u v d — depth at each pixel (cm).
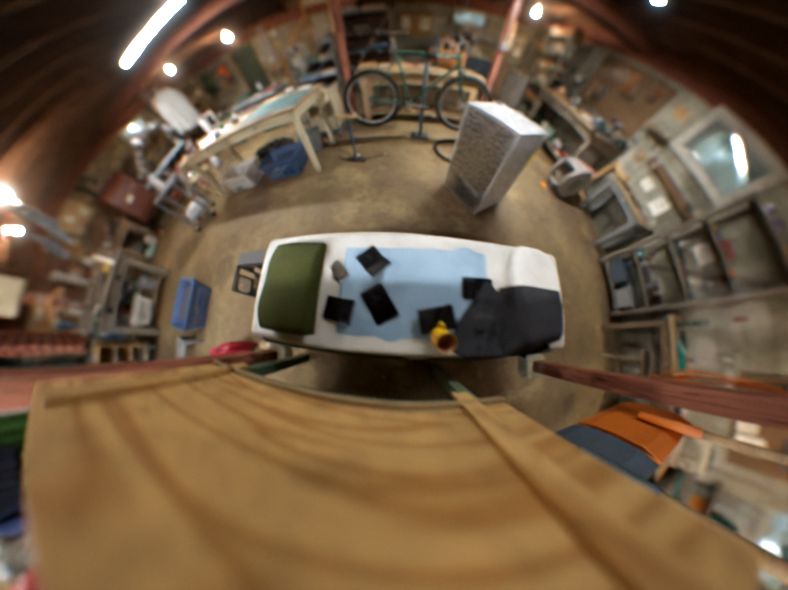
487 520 8.2
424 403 42.5
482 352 67.8
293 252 70.9
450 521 9.0
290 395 40.0
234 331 121.5
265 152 154.2
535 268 65.1
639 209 68.5
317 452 20.1
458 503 11.3
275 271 69.2
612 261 118.2
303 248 72.9
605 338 109.2
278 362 79.7
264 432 21.0
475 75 97.5
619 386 33.7
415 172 151.5
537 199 145.8
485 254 78.0
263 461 14.4
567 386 103.2
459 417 35.2
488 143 76.4
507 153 70.6
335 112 138.7
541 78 105.2
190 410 16.9
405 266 78.0
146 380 14.9
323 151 166.9
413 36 135.0
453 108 196.6
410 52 61.2
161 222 175.7
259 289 76.6
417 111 162.3
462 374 112.2
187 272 138.8
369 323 73.0
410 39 142.2
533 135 57.4
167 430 9.9
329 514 9.5
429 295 75.1
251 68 143.4
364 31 100.4
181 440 10.1
